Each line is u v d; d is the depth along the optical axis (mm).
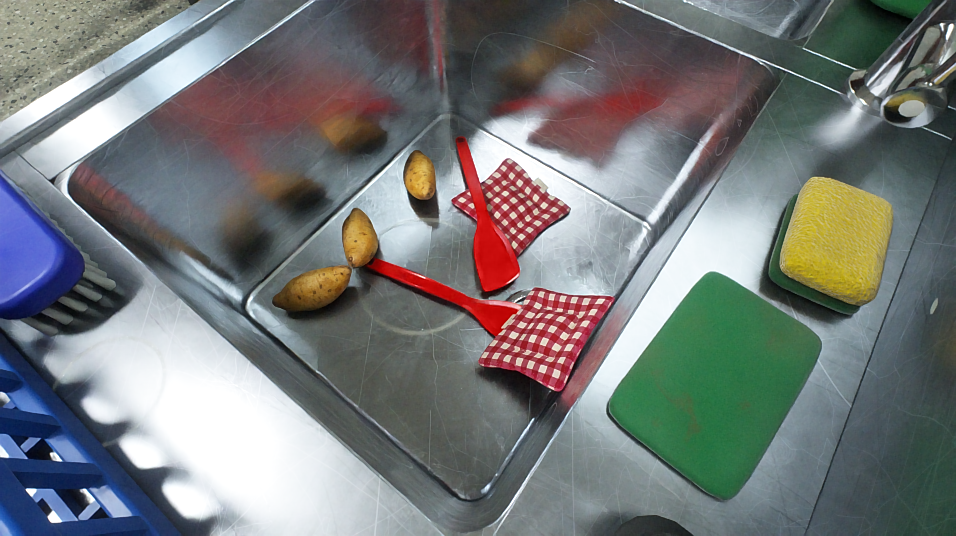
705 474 272
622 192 695
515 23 591
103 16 1810
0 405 299
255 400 300
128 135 412
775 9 868
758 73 451
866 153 391
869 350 313
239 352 315
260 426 292
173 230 501
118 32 1767
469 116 795
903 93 323
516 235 692
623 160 647
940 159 388
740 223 360
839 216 325
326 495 274
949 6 340
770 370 299
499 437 570
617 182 686
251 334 469
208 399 300
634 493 274
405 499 274
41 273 292
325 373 607
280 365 411
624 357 312
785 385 295
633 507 271
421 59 691
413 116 753
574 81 600
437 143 786
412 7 617
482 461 558
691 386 295
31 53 1714
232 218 559
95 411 297
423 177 689
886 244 317
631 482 277
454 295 638
